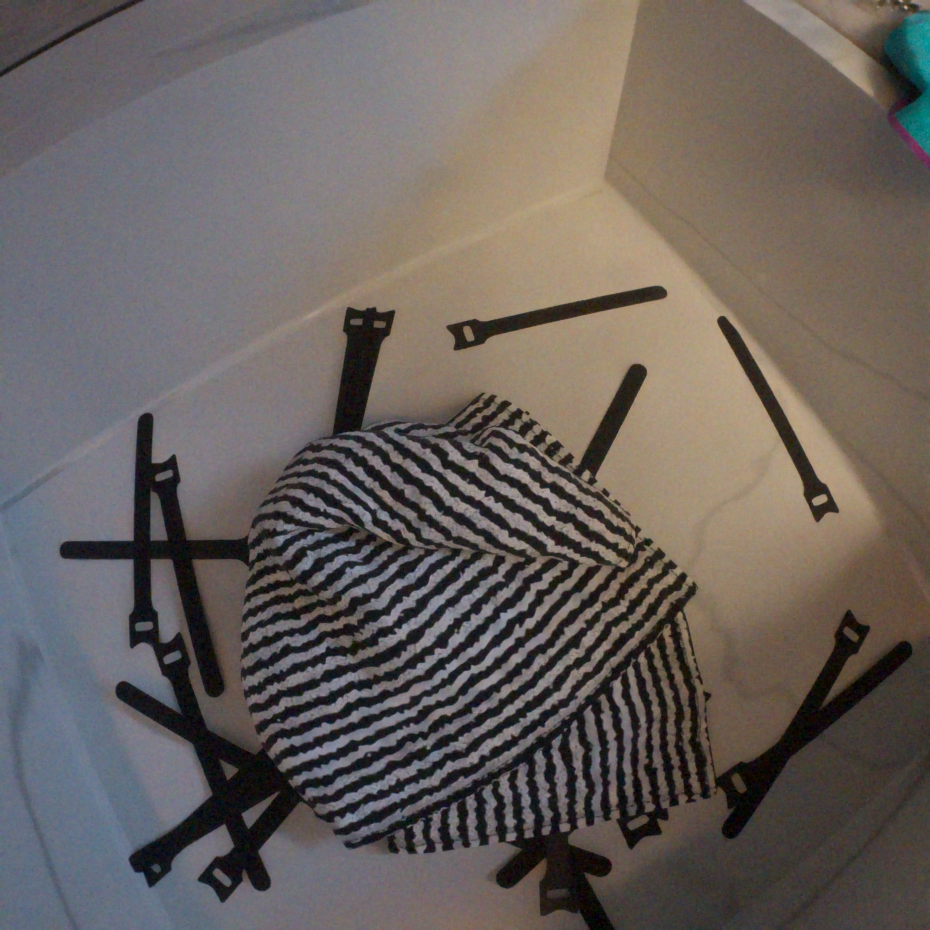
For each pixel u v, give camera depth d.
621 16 0.316
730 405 0.393
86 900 0.246
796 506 0.370
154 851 0.302
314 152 0.305
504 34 0.294
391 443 0.323
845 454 0.376
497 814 0.304
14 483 0.368
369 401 0.395
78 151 0.226
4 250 0.240
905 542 0.356
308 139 0.296
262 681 0.310
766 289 0.369
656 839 0.309
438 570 0.321
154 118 0.236
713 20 0.275
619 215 0.445
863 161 0.252
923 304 0.266
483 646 0.309
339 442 0.329
